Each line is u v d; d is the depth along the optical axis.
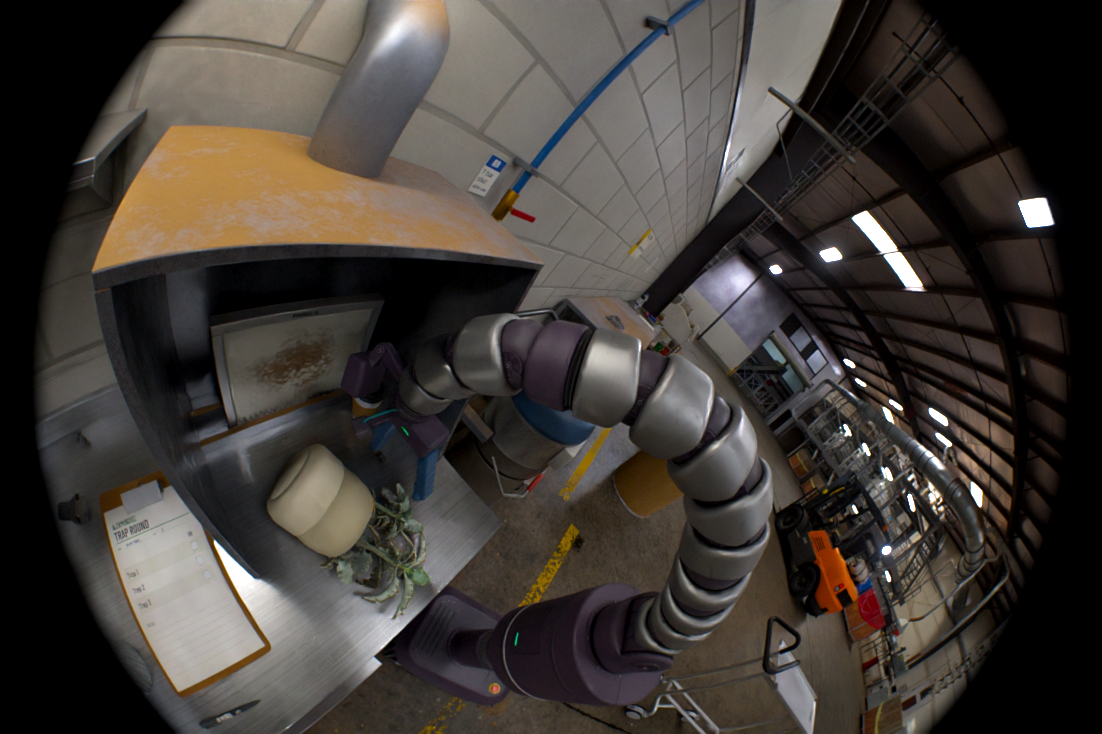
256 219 0.103
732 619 2.000
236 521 0.247
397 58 0.148
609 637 0.384
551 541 1.671
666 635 0.312
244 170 0.111
